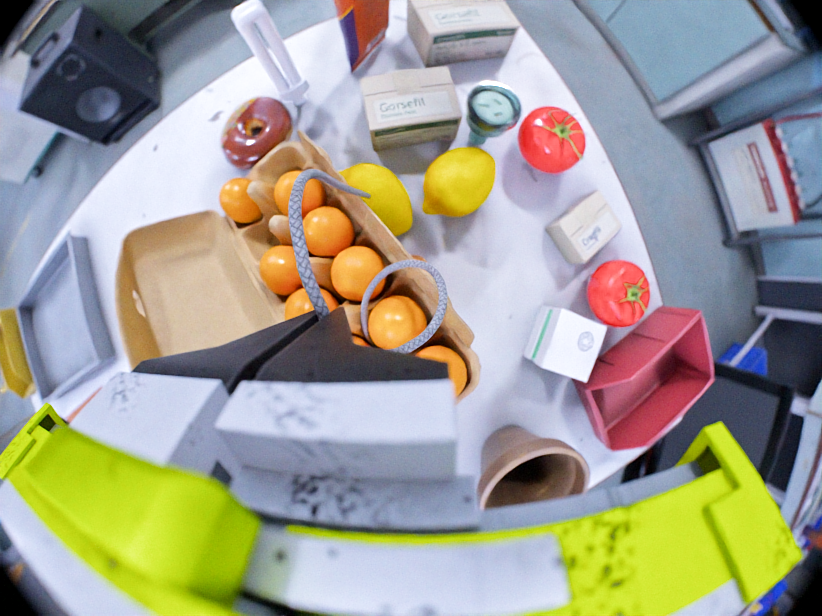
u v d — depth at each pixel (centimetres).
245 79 28.1
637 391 32.3
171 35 90.9
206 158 28.9
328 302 22.3
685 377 29.5
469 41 24.9
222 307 25.2
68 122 60.6
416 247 30.6
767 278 102.3
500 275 31.1
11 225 93.4
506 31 23.7
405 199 25.9
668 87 83.5
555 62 99.9
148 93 83.2
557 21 97.4
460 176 24.1
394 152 29.7
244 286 25.8
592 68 100.2
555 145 24.4
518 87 29.2
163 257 23.7
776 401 47.8
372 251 22.3
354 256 21.0
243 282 25.8
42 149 77.8
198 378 5.3
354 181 23.8
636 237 31.1
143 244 21.7
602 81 100.8
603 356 31.3
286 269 22.2
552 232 29.6
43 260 28.6
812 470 36.4
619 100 101.8
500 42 25.7
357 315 21.3
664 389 30.8
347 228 22.8
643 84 98.1
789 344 92.7
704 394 82.3
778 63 34.8
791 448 88.9
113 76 61.5
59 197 95.9
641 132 103.3
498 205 30.5
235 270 26.2
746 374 61.9
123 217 29.0
